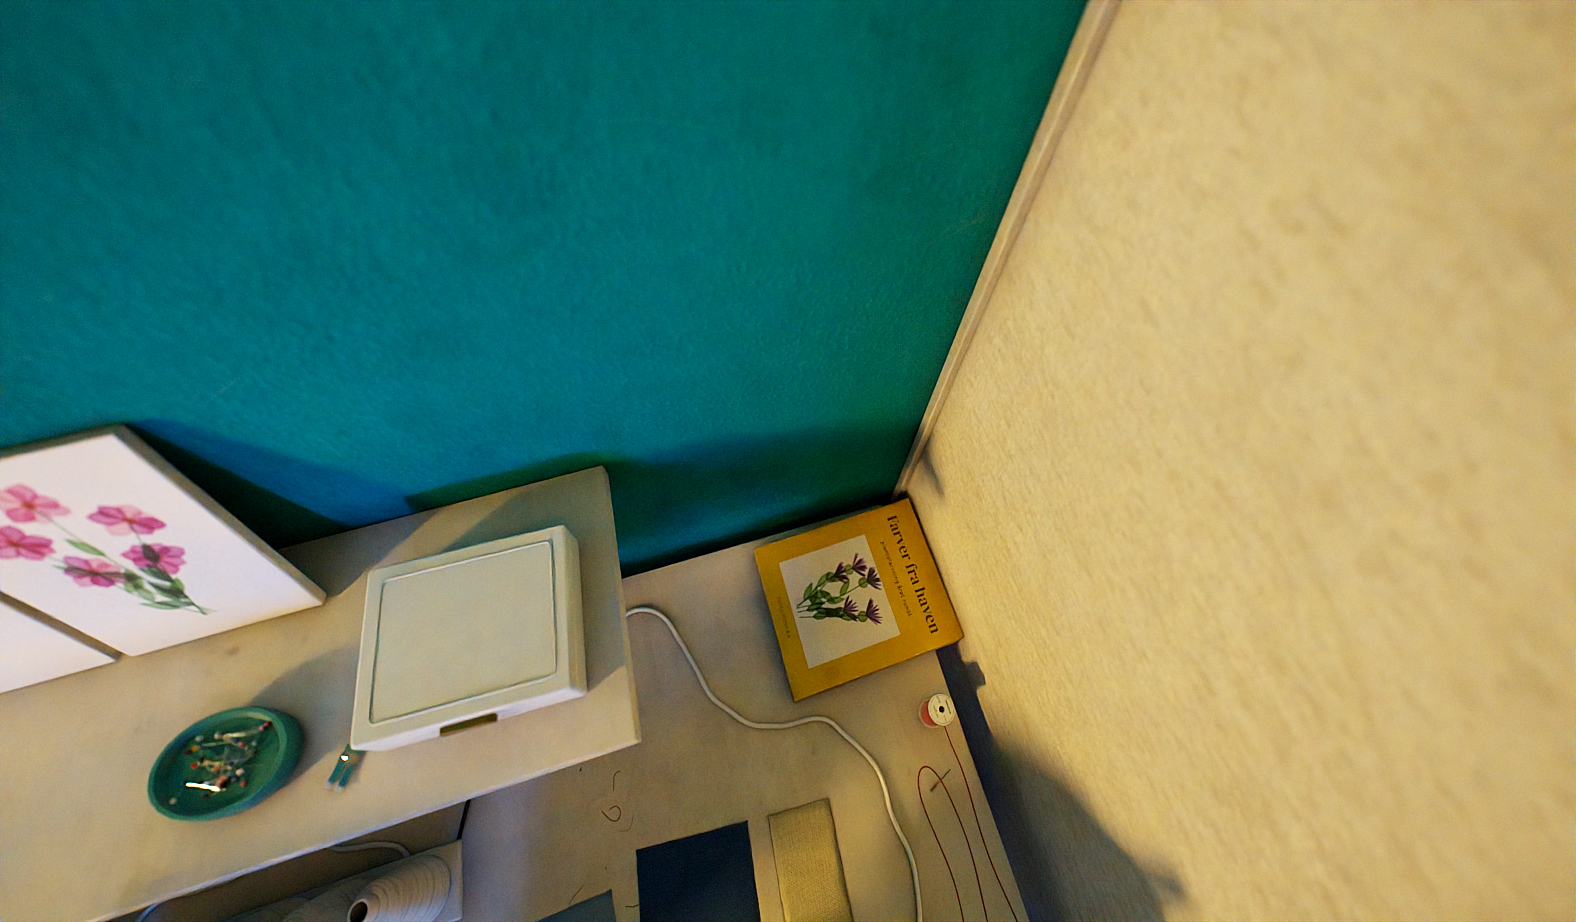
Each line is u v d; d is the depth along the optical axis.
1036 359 0.458
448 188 0.301
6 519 0.371
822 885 0.643
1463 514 0.213
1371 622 0.253
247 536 0.437
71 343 0.310
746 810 0.674
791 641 0.739
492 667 0.445
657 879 0.641
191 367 0.344
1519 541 0.200
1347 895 0.293
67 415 0.347
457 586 0.473
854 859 0.654
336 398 0.398
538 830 0.662
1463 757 0.230
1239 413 0.294
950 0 0.296
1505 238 0.187
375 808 0.437
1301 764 0.302
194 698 0.469
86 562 0.408
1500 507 0.203
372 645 0.451
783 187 0.361
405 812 0.436
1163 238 0.316
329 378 0.382
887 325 0.517
